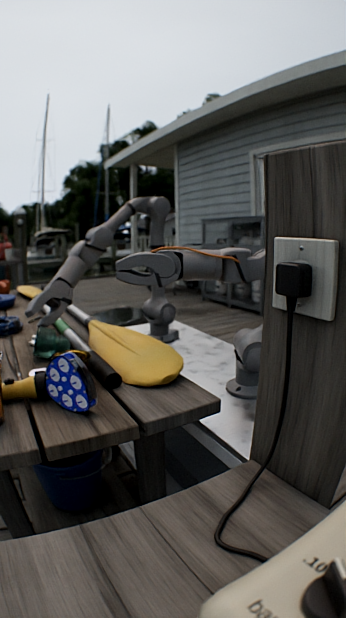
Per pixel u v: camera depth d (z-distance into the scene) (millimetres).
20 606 189
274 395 407
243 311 4170
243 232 4217
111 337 840
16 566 241
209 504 363
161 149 6396
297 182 327
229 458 545
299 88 3045
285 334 380
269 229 378
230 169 4752
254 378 713
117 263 654
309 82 2830
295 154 320
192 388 614
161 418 511
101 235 913
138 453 769
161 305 1073
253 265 656
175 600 221
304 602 100
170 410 533
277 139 3826
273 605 107
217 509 353
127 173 34722
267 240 384
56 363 513
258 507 350
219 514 344
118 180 36896
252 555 270
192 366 902
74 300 5098
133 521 334
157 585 240
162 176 34887
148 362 674
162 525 328
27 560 253
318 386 342
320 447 343
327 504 378
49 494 787
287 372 356
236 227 4801
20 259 3031
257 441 444
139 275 668
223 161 4855
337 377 318
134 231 8119
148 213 1034
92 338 877
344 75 2456
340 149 269
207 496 378
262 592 117
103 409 535
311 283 321
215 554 281
